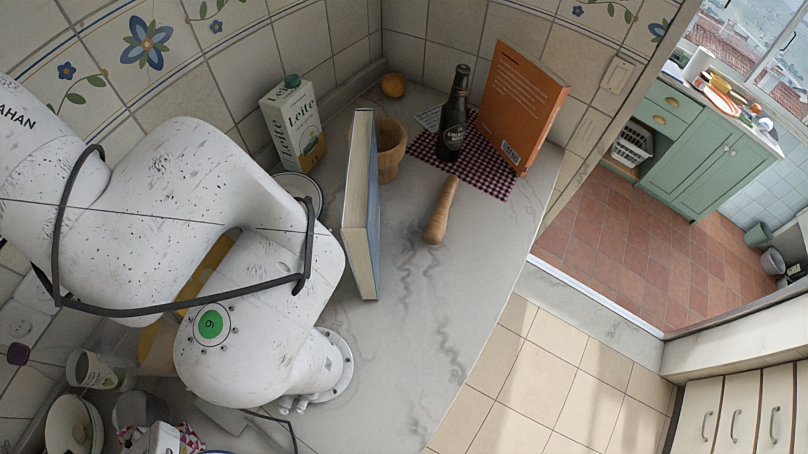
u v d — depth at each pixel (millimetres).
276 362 192
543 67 467
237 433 377
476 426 1114
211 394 163
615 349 1254
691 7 297
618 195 1771
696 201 1508
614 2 384
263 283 187
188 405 394
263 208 200
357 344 466
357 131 362
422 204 606
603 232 1616
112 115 300
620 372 1191
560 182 796
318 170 651
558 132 683
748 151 1058
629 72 456
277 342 192
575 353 1260
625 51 438
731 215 1655
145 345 387
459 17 597
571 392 1165
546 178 650
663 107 1289
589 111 586
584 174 715
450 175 615
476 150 686
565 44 508
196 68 383
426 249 555
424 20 651
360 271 390
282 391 214
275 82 548
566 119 642
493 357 1272
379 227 560
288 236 207
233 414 386
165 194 148
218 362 166
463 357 455
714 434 704
